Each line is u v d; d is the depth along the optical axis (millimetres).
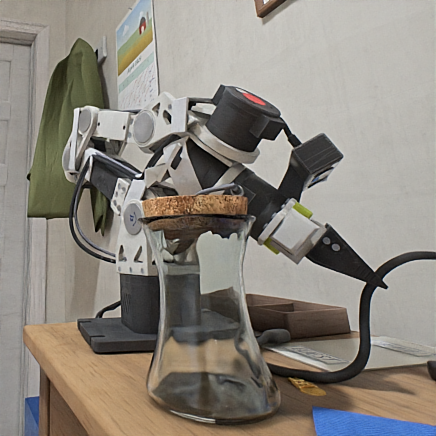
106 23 1527
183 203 265
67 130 1355
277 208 355
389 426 214
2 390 1703
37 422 1562
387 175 473
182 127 397
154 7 1127
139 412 243
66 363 345
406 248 447
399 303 450
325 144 320
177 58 979
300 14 619
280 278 616
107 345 374
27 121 2092
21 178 1994
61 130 1352
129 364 341
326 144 319
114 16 1446
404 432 207
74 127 617
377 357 351
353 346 389
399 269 452
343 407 249
